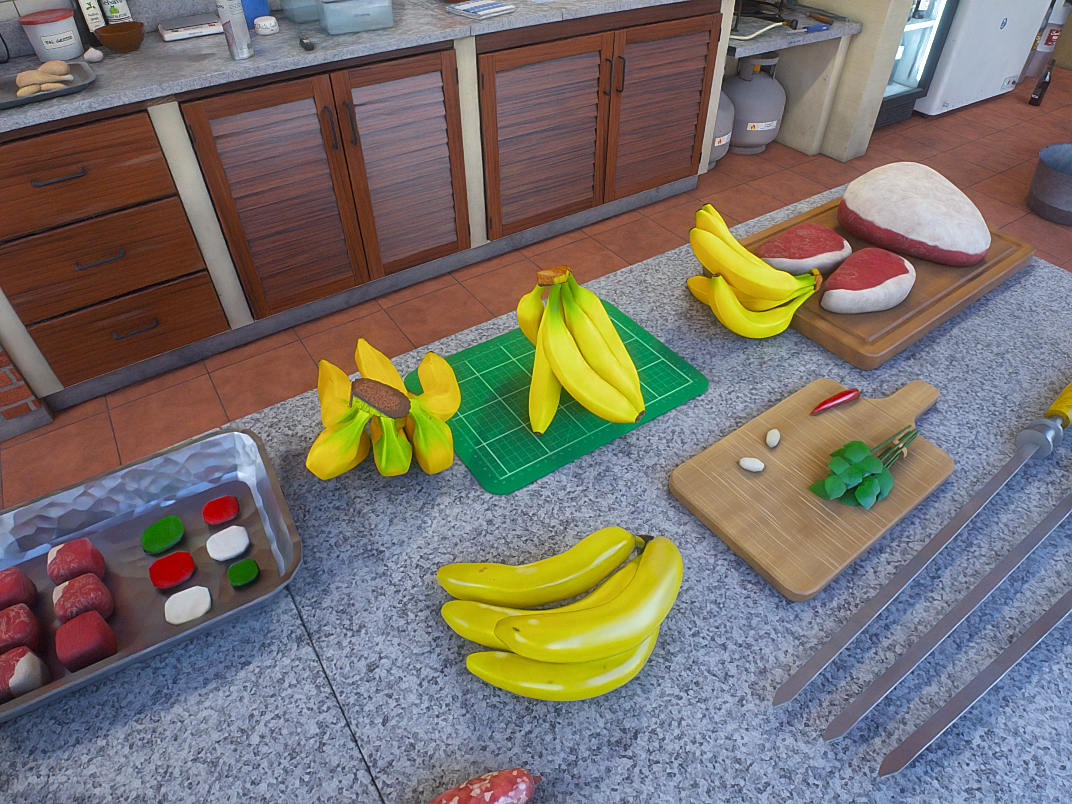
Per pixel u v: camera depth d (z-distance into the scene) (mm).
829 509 603
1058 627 527
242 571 567
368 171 2096
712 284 762
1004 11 3596
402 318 2371
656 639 507
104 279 1819
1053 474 651
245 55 1746
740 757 460
